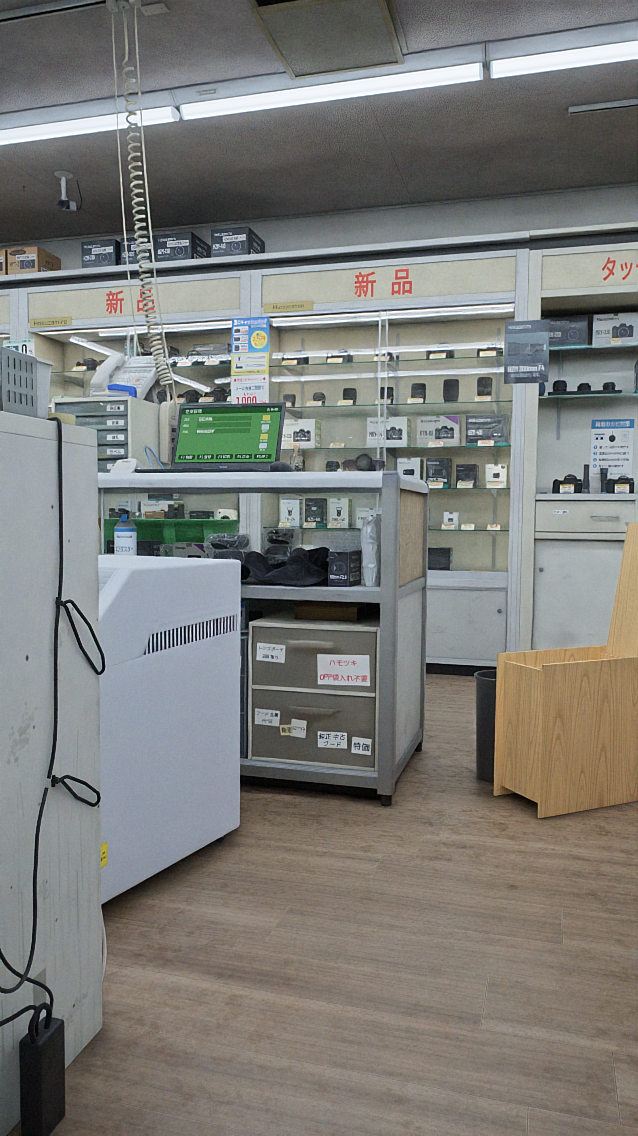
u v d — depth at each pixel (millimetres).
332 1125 1074
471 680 4046
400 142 3777
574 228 3849
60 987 1159
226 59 3105
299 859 1909
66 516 1141
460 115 3520
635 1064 1200
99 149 3878
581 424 4321
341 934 1567
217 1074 1170
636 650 2382
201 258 4575
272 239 4751
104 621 1571
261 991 1376
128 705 1639
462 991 1382
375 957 1486
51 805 1126
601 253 3851
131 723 1649
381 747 2251
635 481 4266
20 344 4722
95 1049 1223
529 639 4044
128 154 3929
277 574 2335
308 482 2261
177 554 2760
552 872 1851
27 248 4732
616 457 4283
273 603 2928
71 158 3979
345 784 2288
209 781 1888
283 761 2369
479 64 3036
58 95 3383
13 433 1026
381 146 3820
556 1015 1317
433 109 3470
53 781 1113
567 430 4342
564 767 2203
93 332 4834
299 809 2236
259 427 2656
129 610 1630
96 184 4288
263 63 3130
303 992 1374
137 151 3896
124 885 1651
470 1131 1066
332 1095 1130
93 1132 1058
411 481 2415
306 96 3231
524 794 2265
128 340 4549
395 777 2312
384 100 3399
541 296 3929
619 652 2438
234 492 2917
